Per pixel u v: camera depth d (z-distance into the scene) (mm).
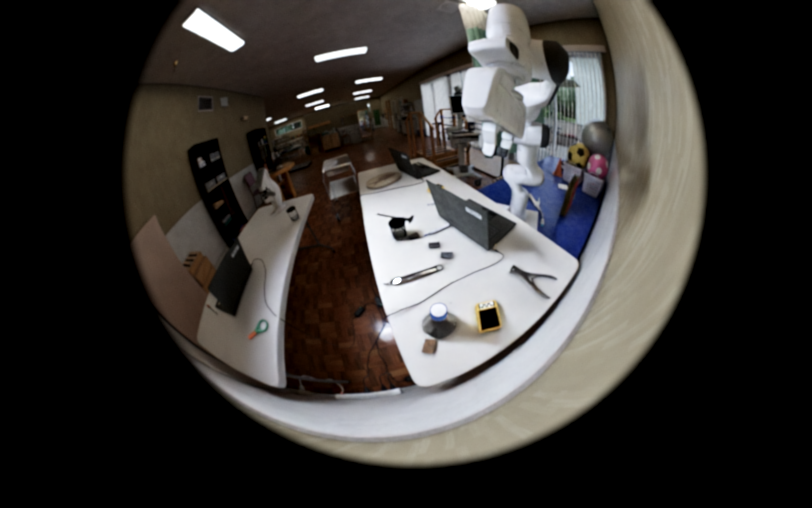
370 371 435
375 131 12341
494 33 179
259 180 914
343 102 12436
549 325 177
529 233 616
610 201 377
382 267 598
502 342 232
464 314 365
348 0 1070
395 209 999
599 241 282
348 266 1379
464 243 668
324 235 1838
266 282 431
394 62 4490
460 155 2697
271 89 3094
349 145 8091
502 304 359
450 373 179
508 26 155
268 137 3786
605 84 855
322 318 801
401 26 2140
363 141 8507
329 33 1774
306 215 1056
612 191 403
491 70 153
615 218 188
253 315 234
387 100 12042
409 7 1518
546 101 327
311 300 948
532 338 192
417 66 5368
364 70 4758
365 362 502
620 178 292
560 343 61
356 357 531
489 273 493
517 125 241
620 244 99
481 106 164
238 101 2002
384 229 832
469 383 130
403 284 514
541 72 214
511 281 430
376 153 5491
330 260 1445
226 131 1669
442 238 722
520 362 101
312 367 343
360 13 1464
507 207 975
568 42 1102
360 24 1796
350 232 1887
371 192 1250
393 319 378
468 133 2210
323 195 2957
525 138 526
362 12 1450
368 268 1359
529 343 172
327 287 1116
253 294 335
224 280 212
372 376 398
